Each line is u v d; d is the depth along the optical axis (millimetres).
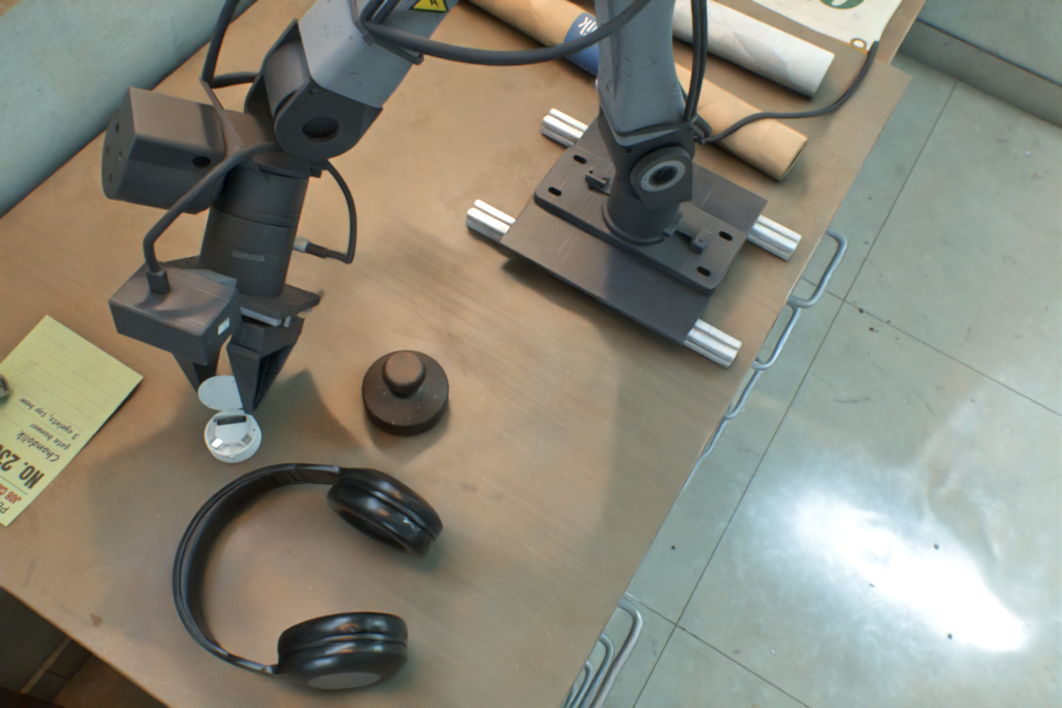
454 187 862
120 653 639
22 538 670
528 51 476
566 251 806
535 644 669
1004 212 2051
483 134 896
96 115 864
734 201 851
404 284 805
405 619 668
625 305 785
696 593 1570
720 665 1516
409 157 874
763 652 1533
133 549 674
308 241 656
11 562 661
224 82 588
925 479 1715
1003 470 1740
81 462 701
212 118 583
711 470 1682
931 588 1614
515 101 921
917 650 1559
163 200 582
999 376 1841
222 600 662
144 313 560
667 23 578
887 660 1546
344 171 858
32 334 741
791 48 930
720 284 838
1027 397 1824
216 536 684
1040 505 1712
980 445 1761
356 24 503
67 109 829
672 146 701
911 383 1813
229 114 595
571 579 694
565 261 801
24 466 695
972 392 1817
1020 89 2174
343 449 726
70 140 851
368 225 831
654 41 589
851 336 1853
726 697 1492
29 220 800
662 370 789
